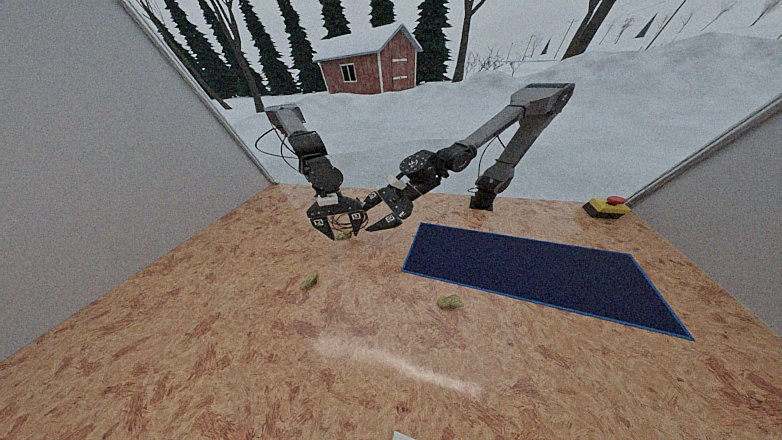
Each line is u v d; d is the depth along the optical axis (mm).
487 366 324
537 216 616
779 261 339
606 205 564
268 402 309
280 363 350
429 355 343
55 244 424
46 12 374
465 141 378
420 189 397
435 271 478
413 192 402
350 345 365
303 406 302
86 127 437
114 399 327
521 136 480
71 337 418
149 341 399
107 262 498
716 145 431
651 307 375
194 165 641
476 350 343
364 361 343
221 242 632
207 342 388
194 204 659
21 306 399
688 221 467
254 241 623
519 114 376
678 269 437
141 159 525
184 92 587
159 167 561
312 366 343
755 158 384
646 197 568
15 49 354
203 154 660
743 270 375
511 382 306
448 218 642
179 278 525
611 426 263
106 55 446
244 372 343
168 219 600
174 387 334
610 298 394
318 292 459
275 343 377
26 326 407
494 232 574
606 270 445
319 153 337
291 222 690
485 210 661
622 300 390
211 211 714
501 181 560
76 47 410
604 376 303
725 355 313
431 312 402
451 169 387
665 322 353
